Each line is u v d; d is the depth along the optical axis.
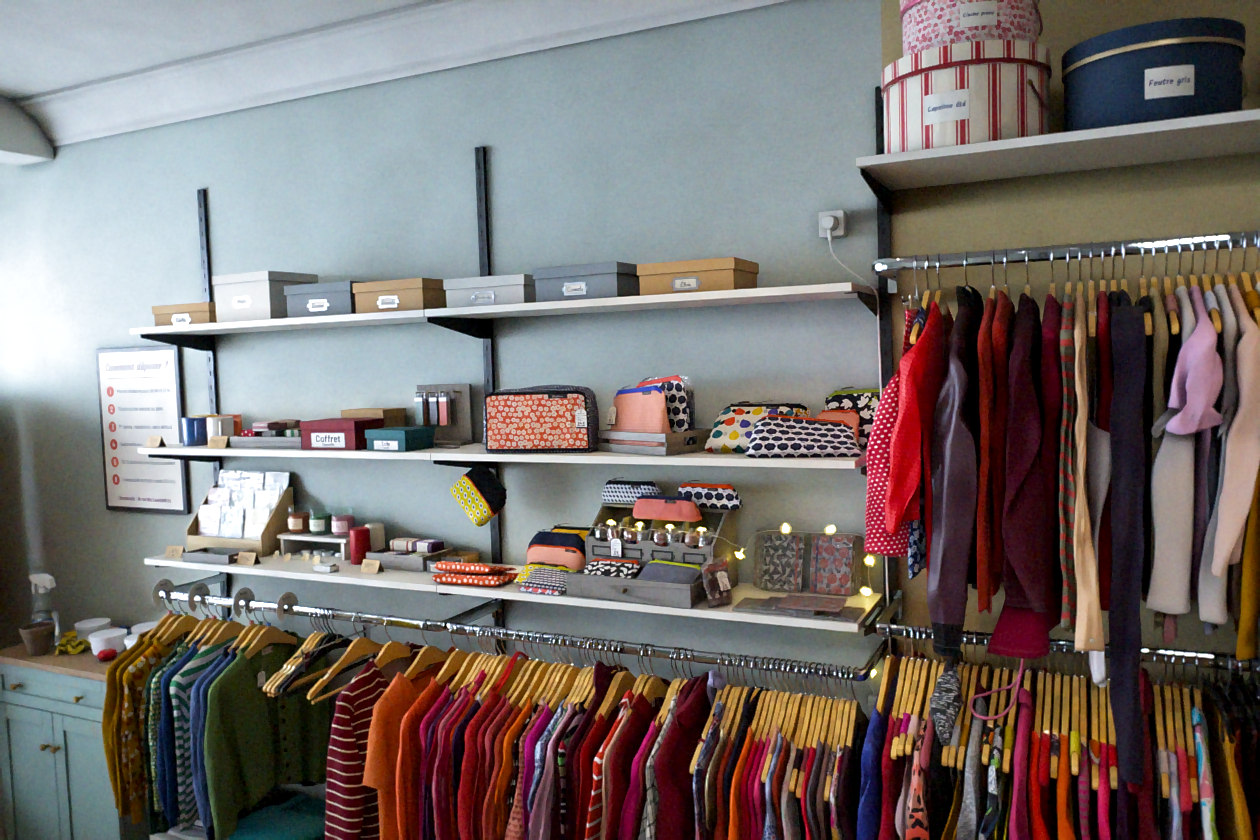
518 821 2.345
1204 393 1.617
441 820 2.438
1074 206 2.182
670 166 2.606
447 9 2.746
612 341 2.720
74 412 3.777
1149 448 1.749
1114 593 1.723
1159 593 1.723
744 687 2.319
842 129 2.398
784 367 2.505
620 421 2.502
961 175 2.168
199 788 2.827
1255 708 1.784
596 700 2.384
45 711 3.294
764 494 2.553
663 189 2.620
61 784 3.281
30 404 3.894
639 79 2.629
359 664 2.980
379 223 3.054
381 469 3.118
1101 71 1.856
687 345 2.620
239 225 3.321
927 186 2.300
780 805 2.054
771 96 2.471
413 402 3.043
